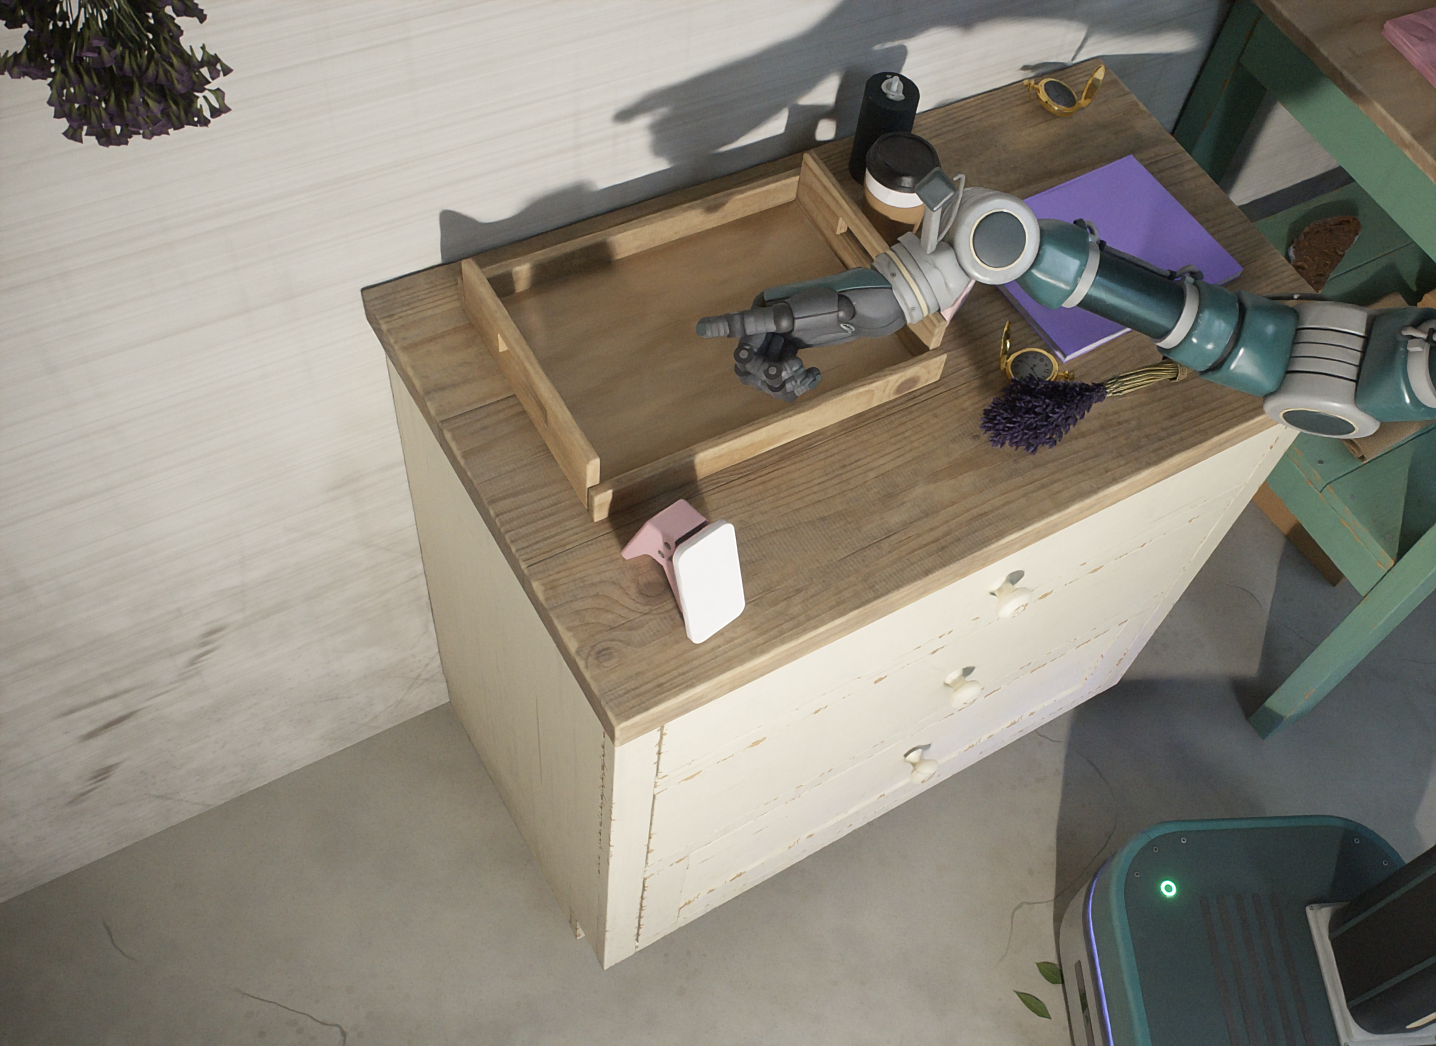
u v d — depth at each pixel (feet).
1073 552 4.468
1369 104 4.705
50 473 3.788
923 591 3.785
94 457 3.831
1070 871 6.258
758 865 5.431
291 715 5.498
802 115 4.339
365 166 3.554
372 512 4.736
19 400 3.535
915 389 4.044
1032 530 3.885
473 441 3.689
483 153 3.739
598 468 3.500
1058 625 5.071
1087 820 6.400
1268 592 7.239
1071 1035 5.884
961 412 4.031
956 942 5.999
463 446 3.675
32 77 2.558
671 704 3.420
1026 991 5.945
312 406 4.154
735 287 4.089
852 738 4.753
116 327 3.522
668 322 3.979
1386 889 5.021
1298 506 5.923
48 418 3.633
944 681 4.811
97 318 3.467
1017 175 4.577
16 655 4.304
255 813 5.750
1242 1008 5.247
